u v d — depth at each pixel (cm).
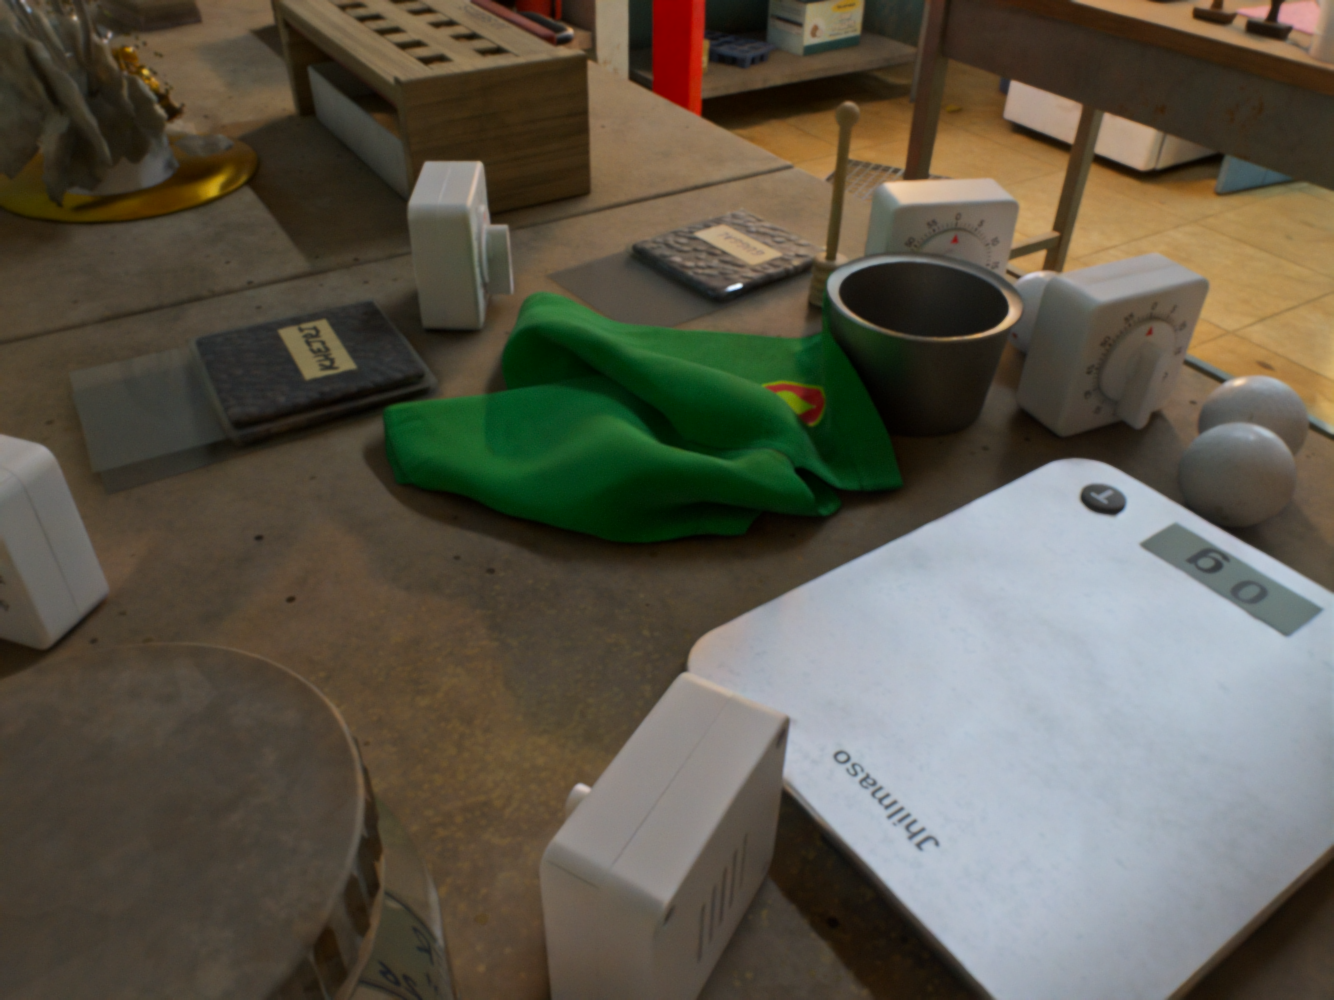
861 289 51.9
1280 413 44.5
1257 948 29.4
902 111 357.7
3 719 15.8
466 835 31.8
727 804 24.5
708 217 69.3
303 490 45.3
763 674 34.8
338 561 41.7
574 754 34.3
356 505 44.5
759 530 43.6
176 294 59.5
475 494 43.5
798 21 343.1
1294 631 36.8
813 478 45.5
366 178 73.9
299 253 64.0
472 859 31.2
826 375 48.5
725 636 36.2
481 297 56.3
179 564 41.4
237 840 14.2
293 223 67.6
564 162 69.8
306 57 82.0
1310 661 35.6
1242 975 28.7
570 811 27.6
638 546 42.7
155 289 60.0
